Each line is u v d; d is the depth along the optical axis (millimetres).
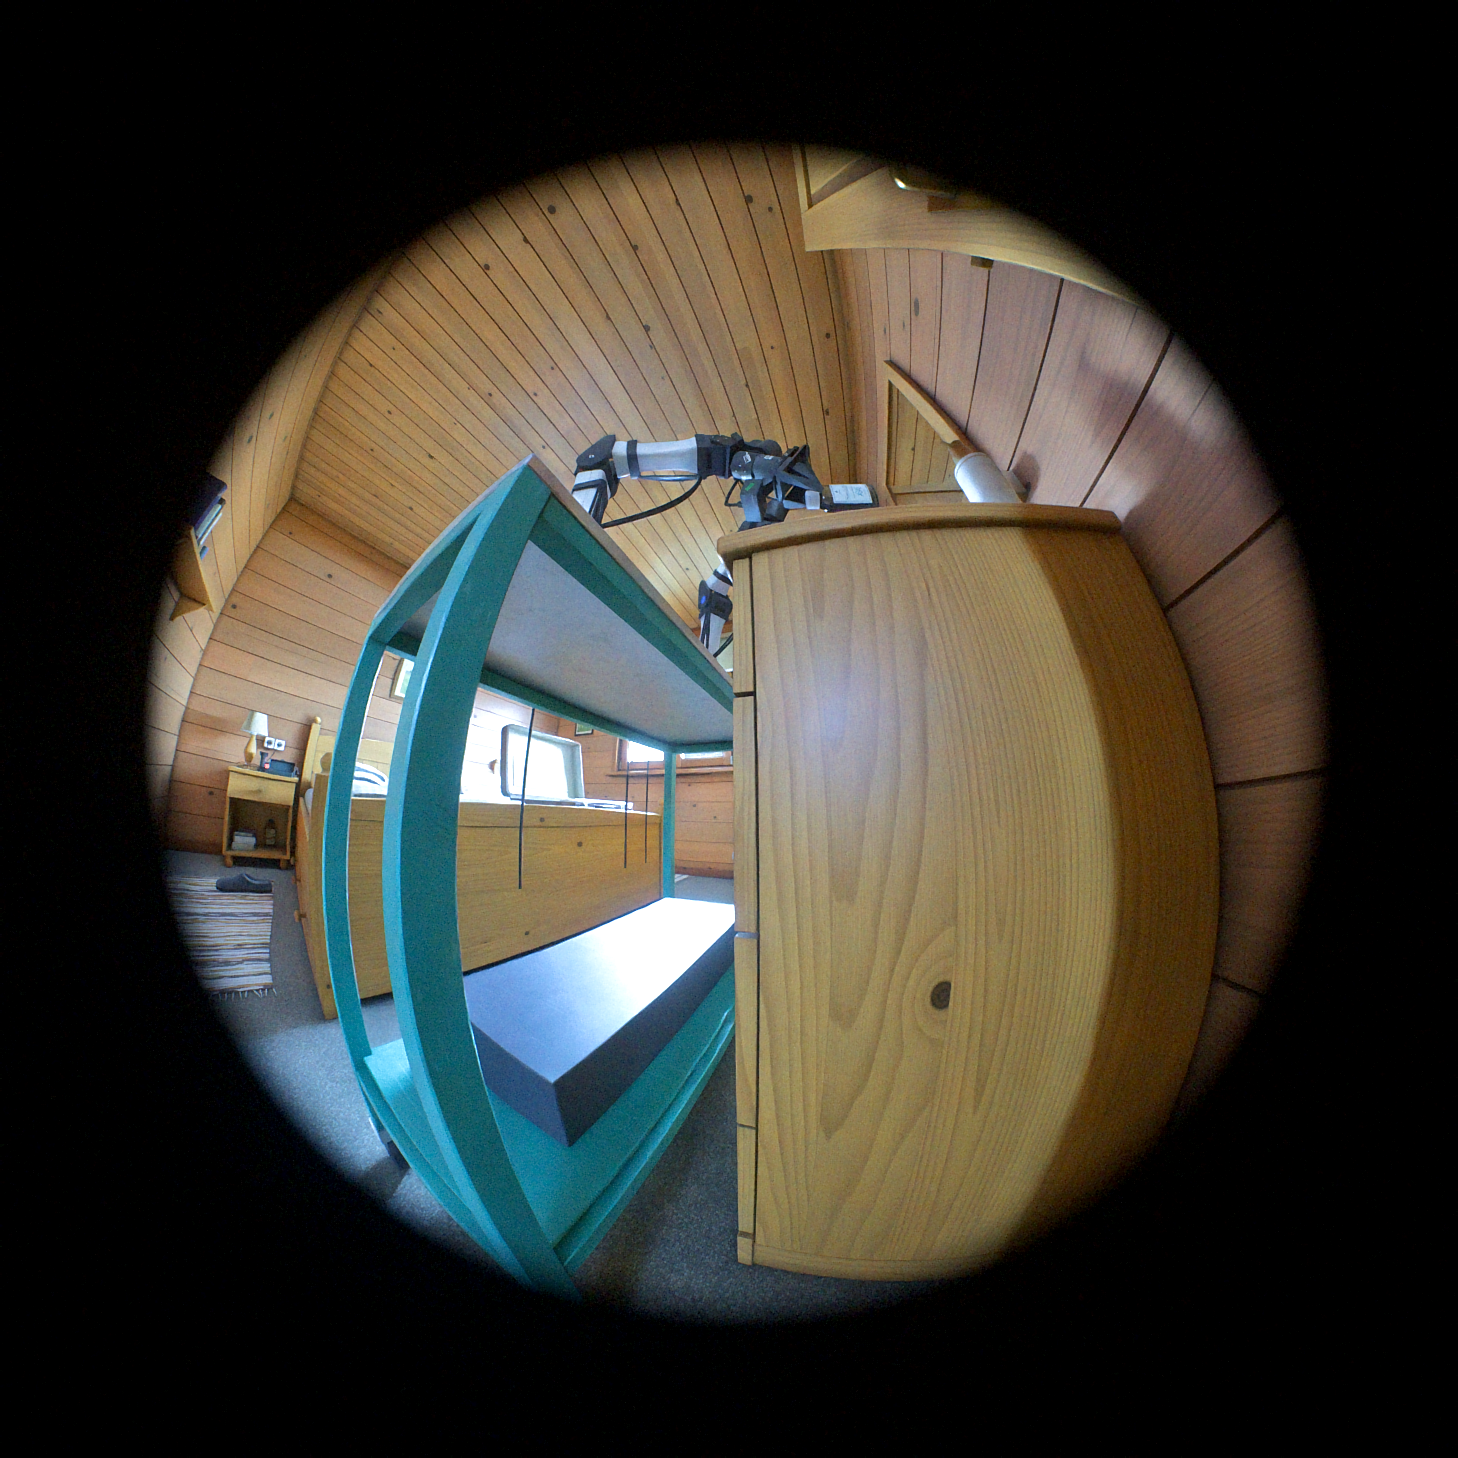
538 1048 200
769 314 640
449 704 115
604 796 2985
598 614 330
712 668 471
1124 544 153
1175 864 99
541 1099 158
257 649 645
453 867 107
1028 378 174
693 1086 265
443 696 112
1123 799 130
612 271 418
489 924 733
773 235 329
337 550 1061
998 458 317
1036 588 182
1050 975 122
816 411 1074
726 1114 334
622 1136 166
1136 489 120
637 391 953
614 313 586
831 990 170
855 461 1332
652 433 1184
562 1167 113
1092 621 160
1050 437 197
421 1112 104
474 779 1930
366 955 365
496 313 435
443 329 394
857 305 474
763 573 265
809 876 196
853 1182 106
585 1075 194
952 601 205
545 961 388
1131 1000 86
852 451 1274
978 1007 134
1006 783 167
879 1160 110
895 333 398
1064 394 141
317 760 1049
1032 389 179
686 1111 230
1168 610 131
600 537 225
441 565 182
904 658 209
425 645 112
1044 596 179
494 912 762
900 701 203
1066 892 134
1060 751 157
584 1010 285
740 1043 178
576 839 1181
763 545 265
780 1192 117
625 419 1086
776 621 248
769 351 800
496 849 823
